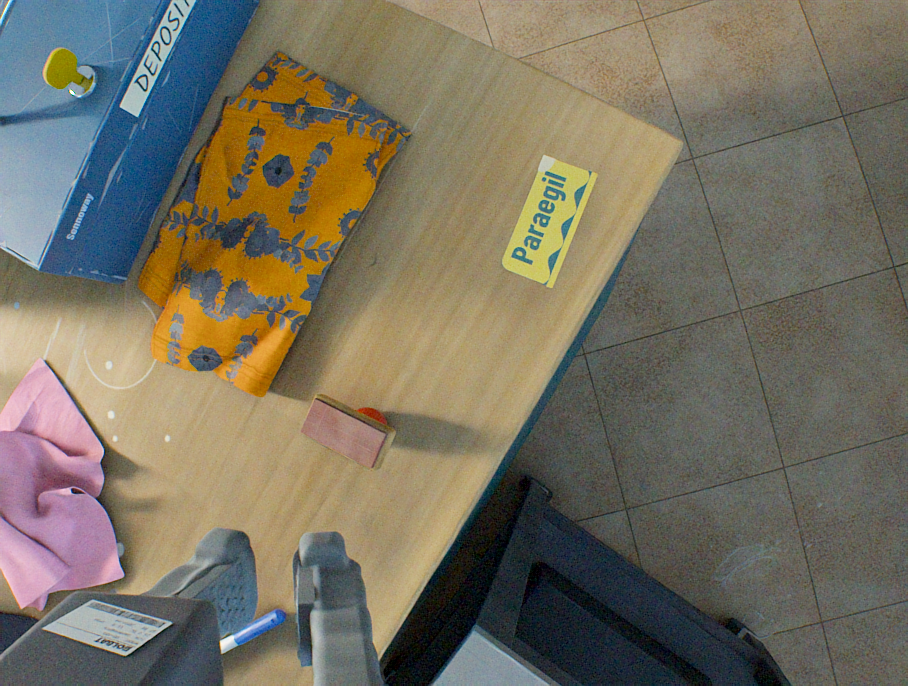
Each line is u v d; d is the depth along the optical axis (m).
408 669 1.169
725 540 1.268
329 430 0.403
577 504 1.328
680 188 1.313
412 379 0.458
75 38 0.419
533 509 1.045
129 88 0.415
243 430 0.481
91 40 0.416
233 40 0.486
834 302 1.246
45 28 0.425
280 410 0.476
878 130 1.240
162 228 0.499
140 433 0.498
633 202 0.434
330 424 0.403
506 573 0.689
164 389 0.495
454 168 0.459
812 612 1.228
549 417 1.346
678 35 1.325
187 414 0.491
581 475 1.329
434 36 0.466
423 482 0.454
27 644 0.101
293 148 0.471
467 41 0.461
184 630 0.109
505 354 0.447
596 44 1.357
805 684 1.223
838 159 1.254
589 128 0.442
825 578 1.226
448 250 0.457
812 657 1.223
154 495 0.494
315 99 0.472
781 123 1.278
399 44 0.471
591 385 1.332
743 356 1.277
